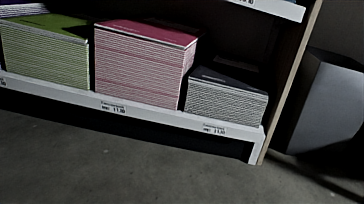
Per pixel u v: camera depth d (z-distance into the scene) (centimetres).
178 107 55.5
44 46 45.1
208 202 47.7
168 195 46.3
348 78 60.2
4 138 45.4
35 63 46.5
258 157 62.8
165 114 51.8
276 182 59.3
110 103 49.7
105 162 48.9
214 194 50.1
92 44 47.5
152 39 45.9
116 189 43.8
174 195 46.8
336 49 88.7
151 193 45.5
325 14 82.7
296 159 71.4
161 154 56.6
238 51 82.2
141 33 46.8
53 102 52.4
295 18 45.7
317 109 64.2
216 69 60.4
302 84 66.3
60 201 37.9
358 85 61.8
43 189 38.7
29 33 43.7
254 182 57.1
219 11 75.8
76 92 48.5
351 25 85.0
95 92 50.4
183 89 56.0
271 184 58.1
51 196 38.1
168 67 48.9
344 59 85.7
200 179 52.9
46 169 42.5
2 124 48.5
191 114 54.3
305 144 70.7
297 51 50.2
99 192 42.0
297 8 44.9
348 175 71.0
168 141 59.2
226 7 75.4
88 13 65.6
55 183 40.6
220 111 54.4
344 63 86.4
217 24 77.6
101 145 53.1
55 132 52.0
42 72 47.5
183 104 57.5
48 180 40.6
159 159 54.8
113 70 48.4
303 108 63.5
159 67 48.7
